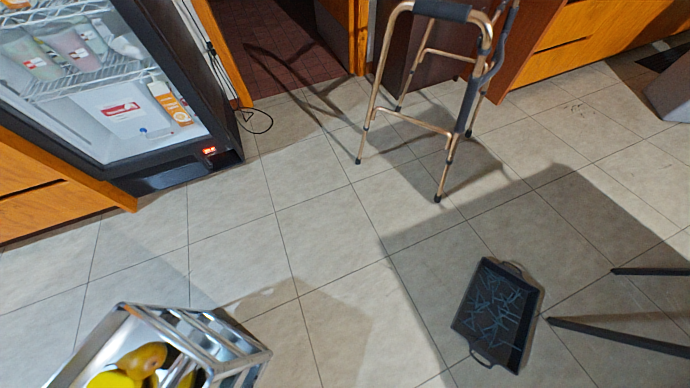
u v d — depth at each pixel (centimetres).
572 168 129.5
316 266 105.1
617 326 88.1
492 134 146.5
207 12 119.7
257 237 114.0
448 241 109.1
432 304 94.7
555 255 103.6
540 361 83.2
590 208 115.6
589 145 138.3
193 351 54.4
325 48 216.6
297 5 277.5
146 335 60.6
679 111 139.4
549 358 83.6
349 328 91.2
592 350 84.4
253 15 266.1
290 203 124.1
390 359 85.2
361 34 161.1
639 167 128.1
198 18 121.2
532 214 115.0
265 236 114.2
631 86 167.6
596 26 137.2
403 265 103.8
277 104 172.3
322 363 85.4
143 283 103.9
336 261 106.0
